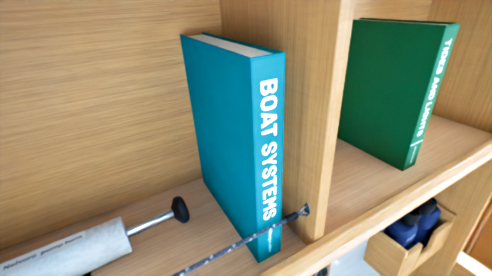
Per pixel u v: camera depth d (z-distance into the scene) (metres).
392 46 0.420
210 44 0.263
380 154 0.497
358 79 0.493
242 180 0.288
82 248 0.297
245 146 0.255
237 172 0.295
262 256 0.317
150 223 0.347
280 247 0.330
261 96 0.219
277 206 0.292
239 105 0.241
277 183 0.276
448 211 0.693
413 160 0.471
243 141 0.256
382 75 0.449
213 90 0.291
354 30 0.471
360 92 0.497
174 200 0.363
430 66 0.380
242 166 0.277
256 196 0.268
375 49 0.447
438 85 0.405
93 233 0.310
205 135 0.370
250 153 0.249
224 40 0.302
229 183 0.333
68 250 0.293
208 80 0.296
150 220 0.349
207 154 0.389
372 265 0.694
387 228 0.648
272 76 0.217
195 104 0.371
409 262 0.634
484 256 1.423
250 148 0.246
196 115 0.383
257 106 0.221
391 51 0.423
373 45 0.448
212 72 0.278
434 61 0.373
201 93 0.332
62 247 0.293
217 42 0.291
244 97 0.227
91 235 0.308
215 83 0.279
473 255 1.472
